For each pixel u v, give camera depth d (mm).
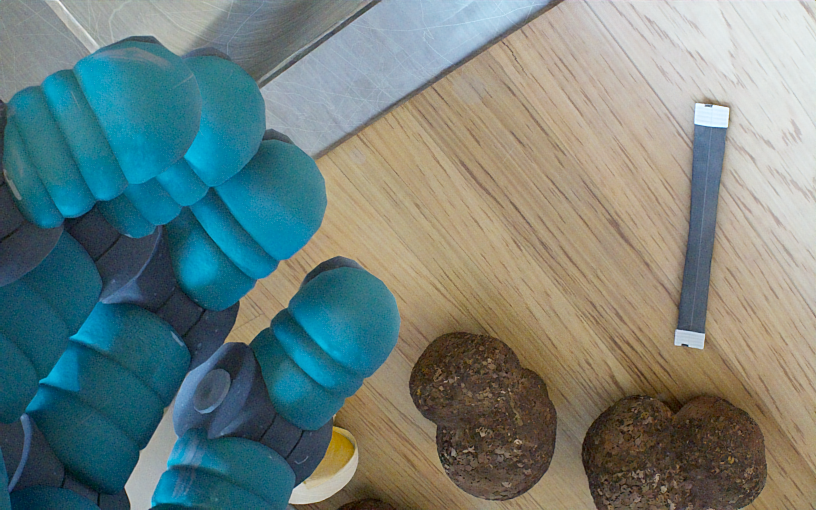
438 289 496
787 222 428
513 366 476
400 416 546
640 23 401
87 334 127
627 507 466
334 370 140
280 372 139
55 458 121
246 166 132
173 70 98
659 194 438
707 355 475
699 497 469
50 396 124
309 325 139
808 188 418
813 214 423
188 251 131
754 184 424
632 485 464
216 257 132
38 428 122
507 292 486
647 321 474
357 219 487
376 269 499
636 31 403
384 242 490
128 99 95
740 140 415
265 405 139
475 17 414
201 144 116
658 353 482
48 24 471
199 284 132
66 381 125
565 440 525
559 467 536
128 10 493
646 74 411
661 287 462
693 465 459
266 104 463
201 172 118
